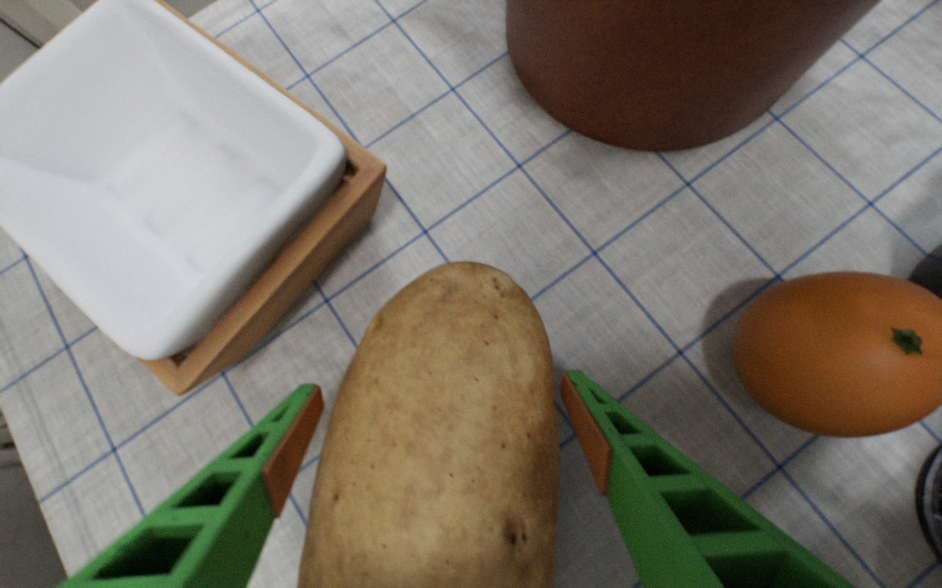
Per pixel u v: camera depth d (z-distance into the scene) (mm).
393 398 89
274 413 88
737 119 144
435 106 172
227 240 137
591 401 89
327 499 88
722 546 54
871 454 132
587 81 135
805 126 159
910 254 146
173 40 130
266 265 122
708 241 151
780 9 94
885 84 161
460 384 88
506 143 166
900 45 165
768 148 158
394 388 90
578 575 129
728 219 153
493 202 160
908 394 92
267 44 185
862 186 152
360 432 89
